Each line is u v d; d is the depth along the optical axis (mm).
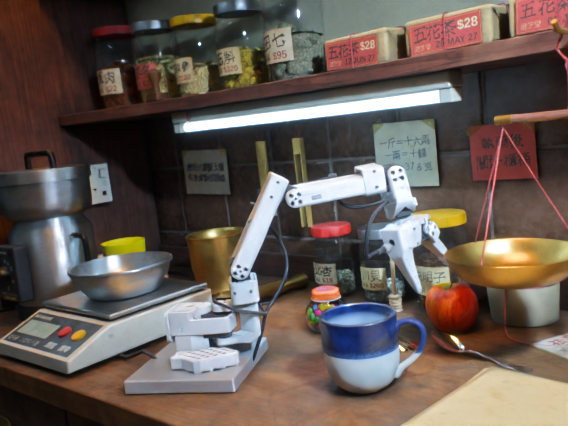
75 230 1214
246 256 832
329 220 1267
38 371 969
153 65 1319
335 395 763
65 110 1459
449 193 1084
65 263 1204
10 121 1374
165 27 1325
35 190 1170
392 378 752
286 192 843
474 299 915
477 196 1052
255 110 1068
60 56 1452
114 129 1547
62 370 926
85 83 1494
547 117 701
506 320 931
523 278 694
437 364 822
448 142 1069
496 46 764
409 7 1076
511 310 922
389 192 878
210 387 808
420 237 863
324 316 779
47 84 1431
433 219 988
